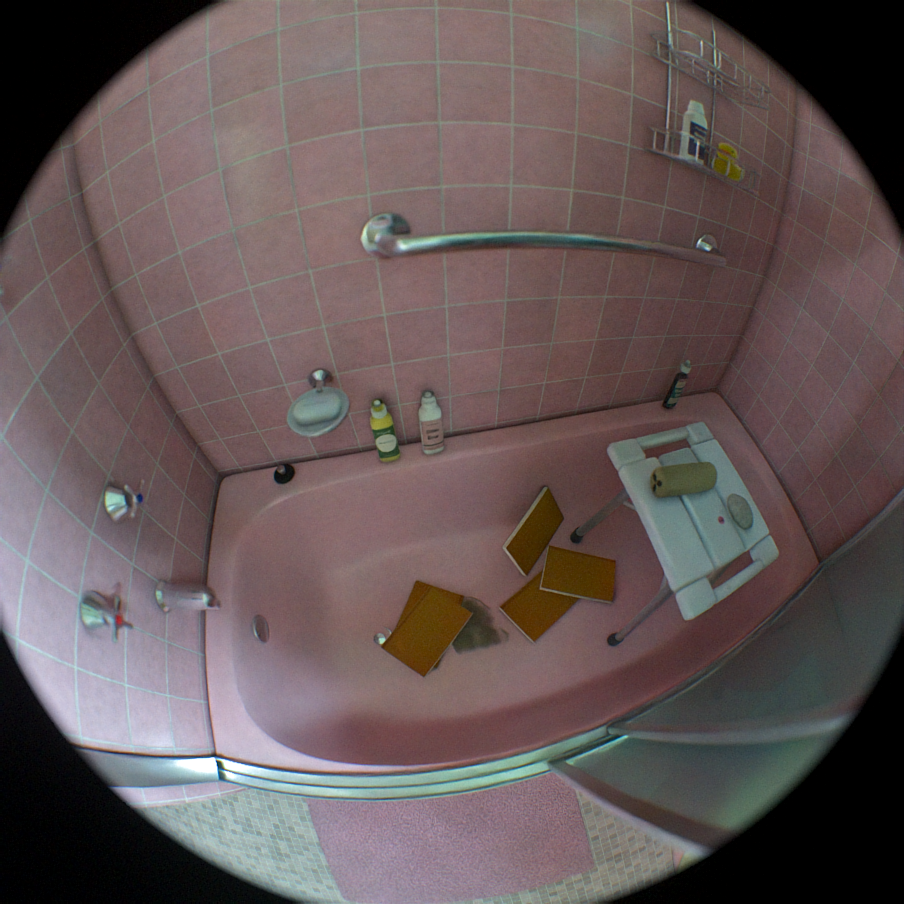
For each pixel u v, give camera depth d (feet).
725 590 1.494
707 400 3.033
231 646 1.656
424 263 1.733
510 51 0.859
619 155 1.339
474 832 1.524
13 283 0.376
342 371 2.137
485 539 3.210
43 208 0.401
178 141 0.800
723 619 2.144
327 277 1.661
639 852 0.972
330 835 1.378
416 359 2.199
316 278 1.647
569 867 1.040
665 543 1.752
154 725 0.784
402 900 0.779
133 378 1.482
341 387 2.227
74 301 0.863
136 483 1.429
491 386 2.503
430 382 2.362
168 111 0.636
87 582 0.818
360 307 1.845
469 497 3.004
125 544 1.207
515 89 1.041
